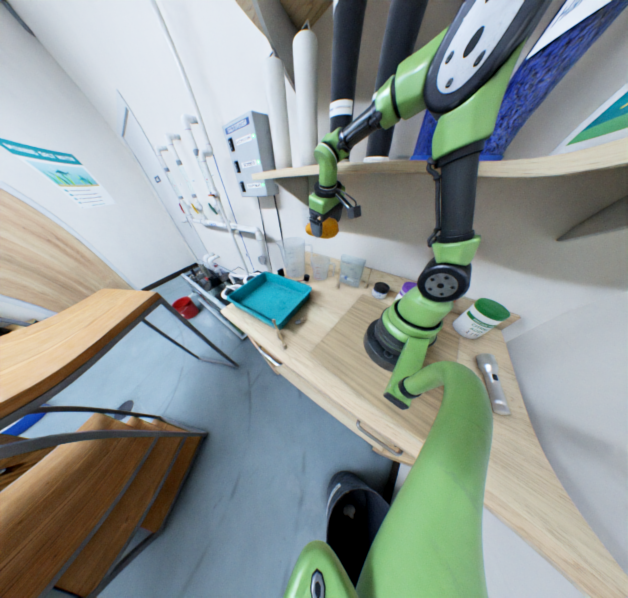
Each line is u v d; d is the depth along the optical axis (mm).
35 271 1372
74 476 494
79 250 1540
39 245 1339
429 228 441
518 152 255
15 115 1138
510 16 94
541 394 321
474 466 53
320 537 598
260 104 472
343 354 427
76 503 451
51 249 1392
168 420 969
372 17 259
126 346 1502
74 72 1112
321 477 767
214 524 632
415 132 323
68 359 363
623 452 226
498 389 305
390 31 198
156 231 2130
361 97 333
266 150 545
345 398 352
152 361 1359
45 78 1167
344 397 354
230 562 559
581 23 153
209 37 427
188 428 937
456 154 140
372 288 669
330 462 817
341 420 832
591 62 203
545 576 244
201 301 1949
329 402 908
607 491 226
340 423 966
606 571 182
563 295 329
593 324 295
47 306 1498
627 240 253
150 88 712
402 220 474
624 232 250
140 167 1556
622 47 196
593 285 296
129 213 1785
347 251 684
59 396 1105
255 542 592
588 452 244
